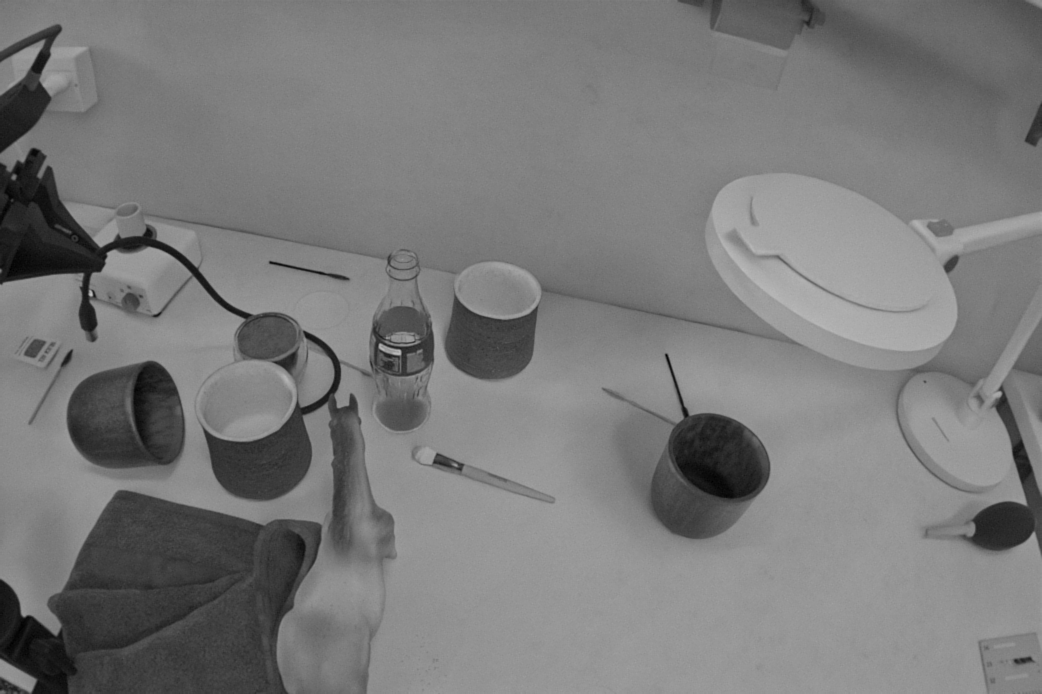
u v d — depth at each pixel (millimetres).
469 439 566
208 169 683
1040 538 664
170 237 632
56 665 275
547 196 646
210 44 578
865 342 283
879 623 467
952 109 499
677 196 621
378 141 632
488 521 510
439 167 642
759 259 310
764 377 668
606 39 529
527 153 617
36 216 365
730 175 595
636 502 540
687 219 636
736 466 527
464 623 445
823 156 563
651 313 724
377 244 720
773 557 511
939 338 293
